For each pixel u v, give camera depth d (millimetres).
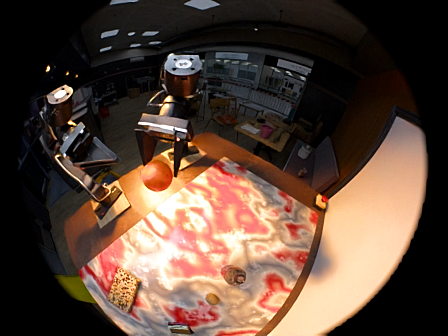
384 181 162
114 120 2716
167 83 158
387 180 146
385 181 156
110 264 207
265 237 411
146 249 310
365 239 142
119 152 1772
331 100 1945
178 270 282
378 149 234
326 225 423
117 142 1970
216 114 3447
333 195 516
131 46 2940
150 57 4542
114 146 1869
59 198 706
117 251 260
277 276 285
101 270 165
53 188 712
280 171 712
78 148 112
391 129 138
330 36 759
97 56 1955
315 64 1671
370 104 460
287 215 492
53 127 60
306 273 276
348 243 210
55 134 74
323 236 388
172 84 155
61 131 82
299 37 1390
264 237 411
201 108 3725
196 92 222
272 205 528
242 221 458
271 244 389
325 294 112
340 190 470
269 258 345
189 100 219
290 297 203
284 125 1694
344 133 1031
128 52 3270
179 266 294
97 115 1626
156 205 451
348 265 136
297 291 218
